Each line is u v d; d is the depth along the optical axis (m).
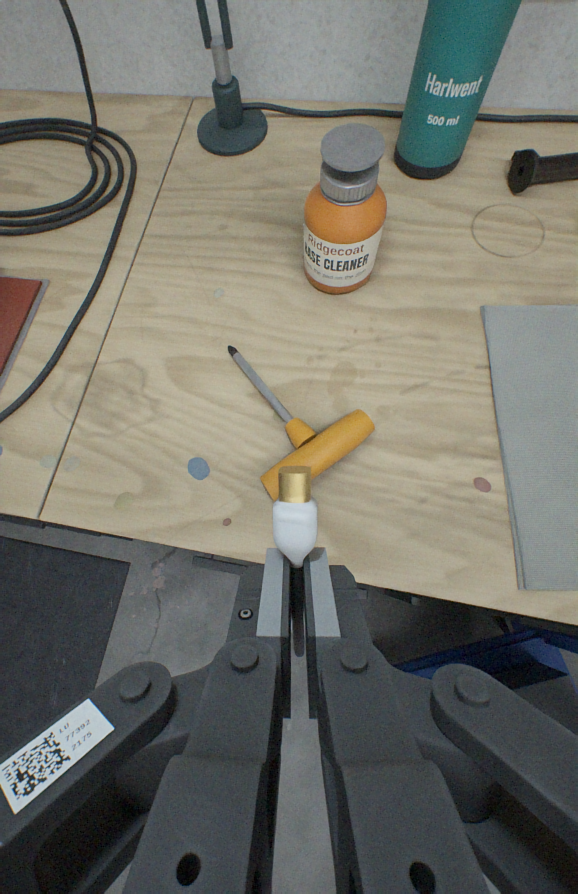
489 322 0.350
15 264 0.421
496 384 0.330
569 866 0.054
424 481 0.312
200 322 0.378
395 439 0.325
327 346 0.359
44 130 0.487
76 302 0.397
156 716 0.059
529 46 0.394
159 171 0.450
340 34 0.412
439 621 1.078
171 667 1.091
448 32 0.303
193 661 1.092
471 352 0.346
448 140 0.374
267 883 0.052
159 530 0.315
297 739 1.014
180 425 0.344
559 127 0.425
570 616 0.274
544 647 0.851
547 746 0.051
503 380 0.331
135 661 1.103
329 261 0.335
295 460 0.295
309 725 1.022
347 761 0.050
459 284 0.370
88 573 1.187
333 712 0.057
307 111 0.455
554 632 0.817
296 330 0.367
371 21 0.398
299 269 0.390
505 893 0.054
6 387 0.371
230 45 0.382
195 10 0.415
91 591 1.169
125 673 0.066
